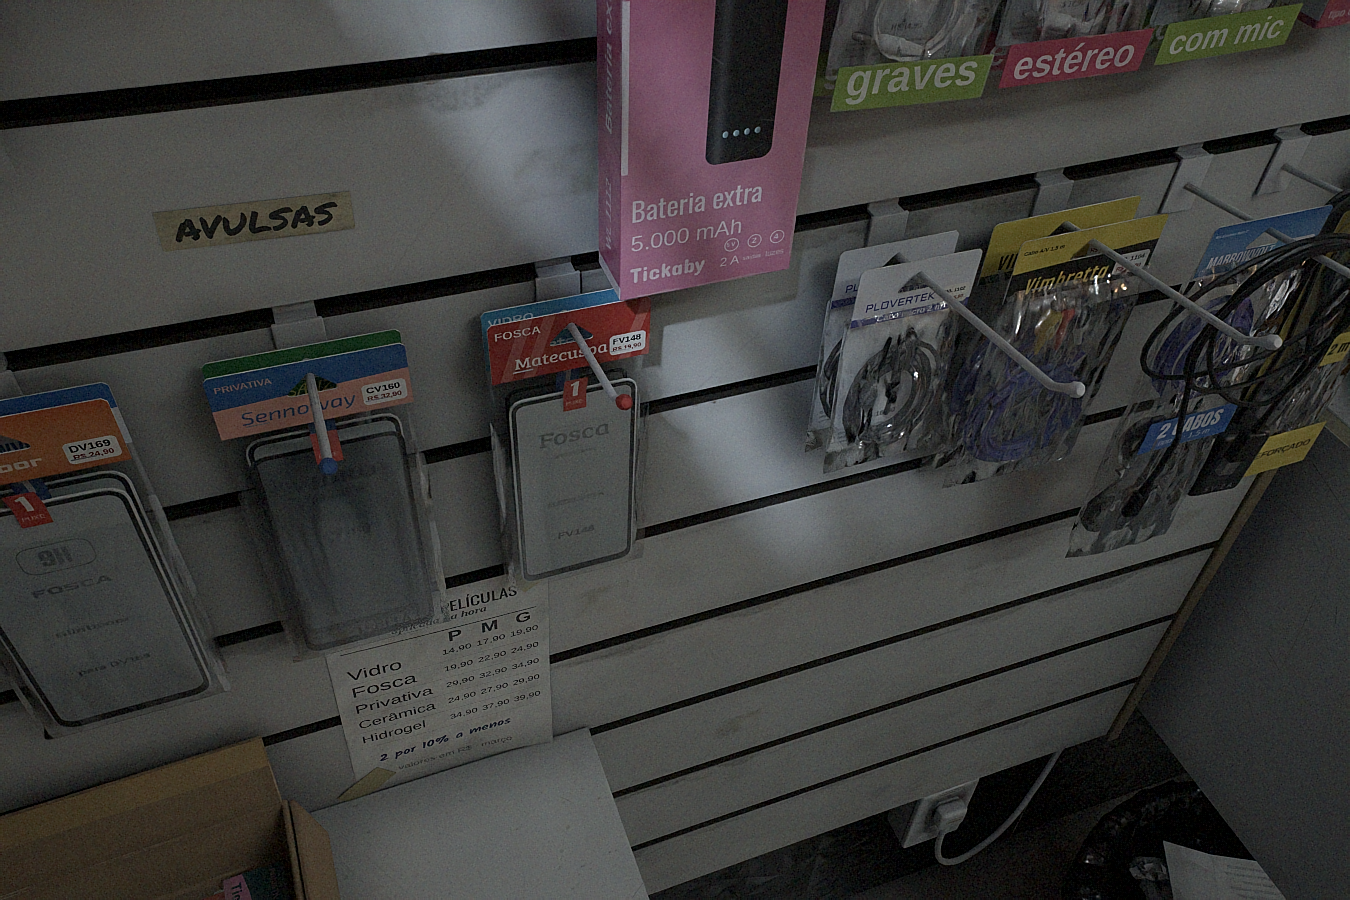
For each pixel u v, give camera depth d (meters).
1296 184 0.691
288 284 0.486
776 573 0.774
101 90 0.407
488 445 0.598
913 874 1.508
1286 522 0.979
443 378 0.551
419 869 0.735
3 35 0.385
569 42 0.476
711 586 0.756
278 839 0.722
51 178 0.421
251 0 0.404
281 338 0.500
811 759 0.992
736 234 0.502
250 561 0.587
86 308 0.460
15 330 0.456
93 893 0.683
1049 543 0.884
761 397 0.645
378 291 0.525
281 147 0.444
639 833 0.967
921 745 1.057
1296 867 1.063
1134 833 1.246
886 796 1.109
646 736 0.860
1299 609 0.987
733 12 0.428
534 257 0.522
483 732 0.771
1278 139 0.661
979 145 0.576
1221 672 1.096
